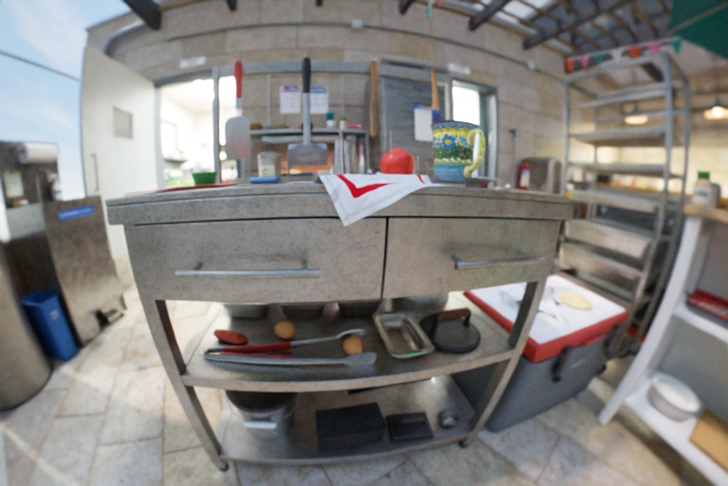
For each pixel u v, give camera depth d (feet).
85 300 3.382
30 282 2.805
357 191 1.004
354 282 1.152
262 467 1.884
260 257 1.098
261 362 1.560
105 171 4.928
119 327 4.074
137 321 4.380
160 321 1.253
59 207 2.845
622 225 2.455
